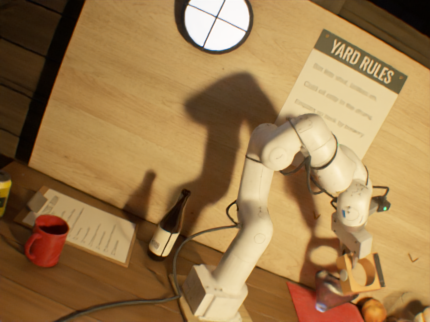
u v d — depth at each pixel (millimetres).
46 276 819
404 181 1197
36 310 719
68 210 1085
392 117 1136
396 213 1231
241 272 917
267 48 1085
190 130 1160
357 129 1148
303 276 1307
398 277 1307
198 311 911
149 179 1210
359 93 1115
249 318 997
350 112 1133
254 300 1106
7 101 1245
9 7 1149
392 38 1162
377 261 1068
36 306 728
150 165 1196
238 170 1195
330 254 1280
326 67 1095
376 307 1234
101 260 964
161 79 1116
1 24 1166
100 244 1014
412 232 1252
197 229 1259
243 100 1131
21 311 697
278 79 1110
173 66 1104
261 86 1117
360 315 1283
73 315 746
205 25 979
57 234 890
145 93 1129
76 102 1140
